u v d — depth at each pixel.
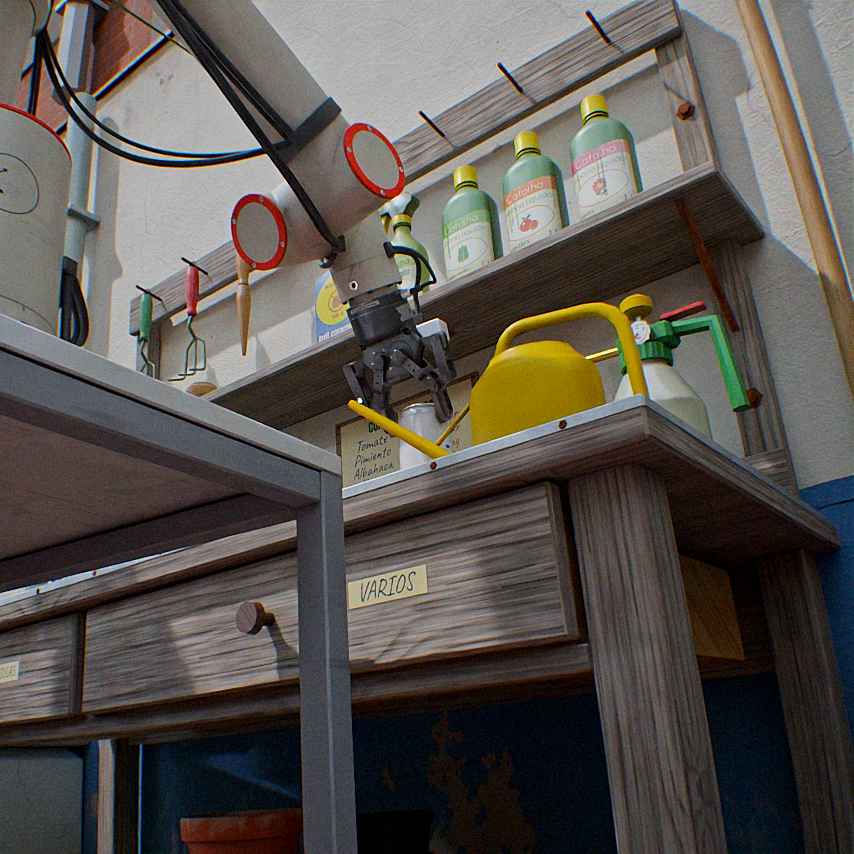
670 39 1.344
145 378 0.458
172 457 0.471
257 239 0.905
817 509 1.091
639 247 1.213
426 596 0.722
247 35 0.778
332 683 0.534
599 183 1.220
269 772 1.575
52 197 0.564
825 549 1.042
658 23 1.345
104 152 2.571
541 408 0.808
